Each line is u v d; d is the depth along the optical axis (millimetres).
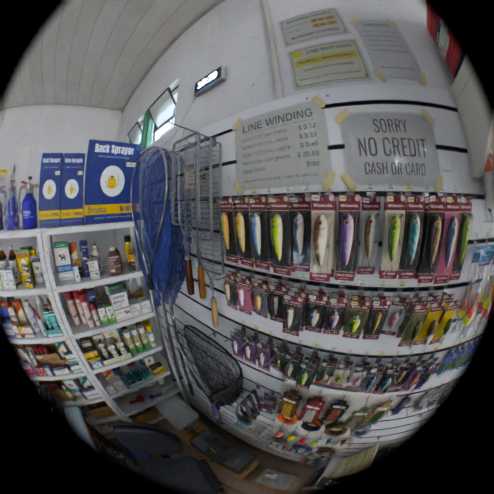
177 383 1054
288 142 463
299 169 449
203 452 366
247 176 552
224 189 613
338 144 380
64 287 509
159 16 647
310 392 393
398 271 283
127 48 844
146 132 1190
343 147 384
